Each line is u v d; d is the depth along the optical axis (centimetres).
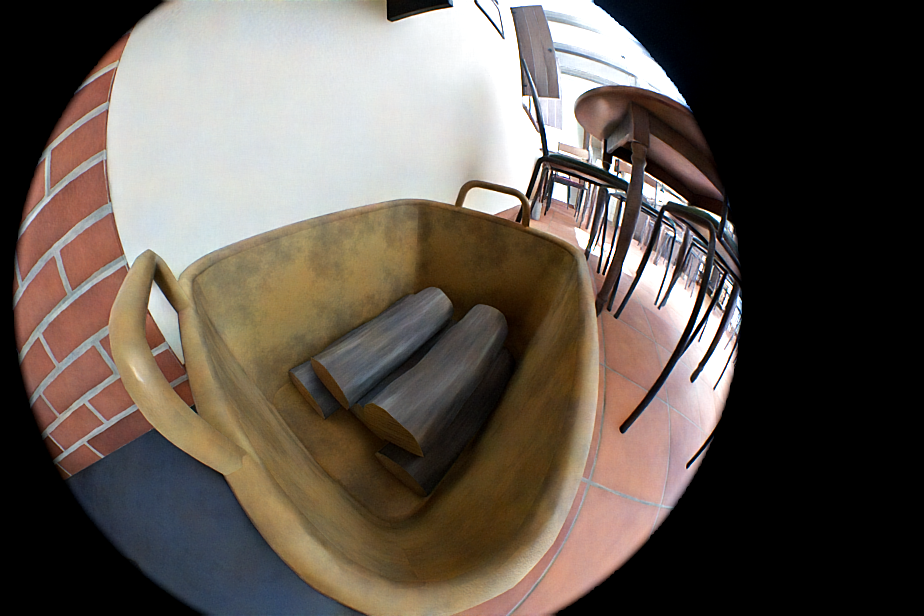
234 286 25.6
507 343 42.0
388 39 28.3
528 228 32.2
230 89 18.2
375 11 21.1
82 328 11.3
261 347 31.2
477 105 63.9
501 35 51.7
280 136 28.3
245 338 28.6
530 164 171.4
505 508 6.2
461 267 44.4
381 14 22.3
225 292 24.8
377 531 11.6
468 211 39.0
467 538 6.1
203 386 8.3
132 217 16.5
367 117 37.5
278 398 34.2
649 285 73.0
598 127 44.3
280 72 21.5
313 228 31.6
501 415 22.7
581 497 14.7
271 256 28.3
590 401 7.0
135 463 15.4
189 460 21.5
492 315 35.1
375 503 20.9
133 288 5.0
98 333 14.0
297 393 35.4
